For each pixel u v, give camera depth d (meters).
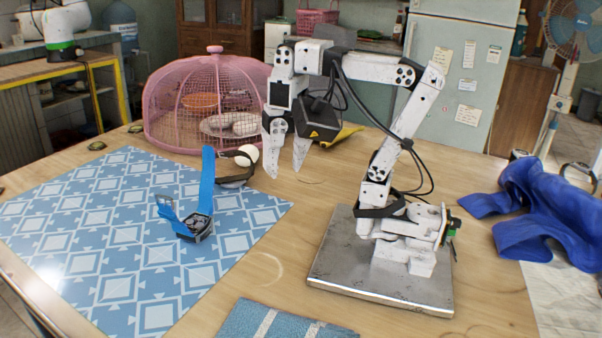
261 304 0.379
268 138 0.435
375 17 2.372
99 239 0.464
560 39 1.630
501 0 1.452
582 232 0.469
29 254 0.420
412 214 0.416
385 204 0.413
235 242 0.481
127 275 0.409
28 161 1.772
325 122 0.349
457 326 0.364
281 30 2.307
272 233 0.505
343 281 0.409
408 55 1.736
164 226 0.502
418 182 0.660
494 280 0.429
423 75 0.330
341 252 0.456
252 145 0.680
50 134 2.229
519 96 2.250
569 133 3.247
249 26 2.337
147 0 2.808
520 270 0.445
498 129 2.412
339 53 0.349
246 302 0.380
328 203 0.583
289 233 0.507
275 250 0.472
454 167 0.726
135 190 0.584
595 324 0.350
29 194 0.548
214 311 0.374
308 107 0.352
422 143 0.835
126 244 0.460
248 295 0.399
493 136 2.449
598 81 3.682
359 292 0.396
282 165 0.697
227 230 0.504
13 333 1.021
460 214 0.567
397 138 0.349
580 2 1.492
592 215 0.420
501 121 2.379
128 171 0.641
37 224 0.478
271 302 0.391
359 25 2.450
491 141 2.471
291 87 0.382
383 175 0.393
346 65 0.356
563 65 3.901
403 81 0.339
